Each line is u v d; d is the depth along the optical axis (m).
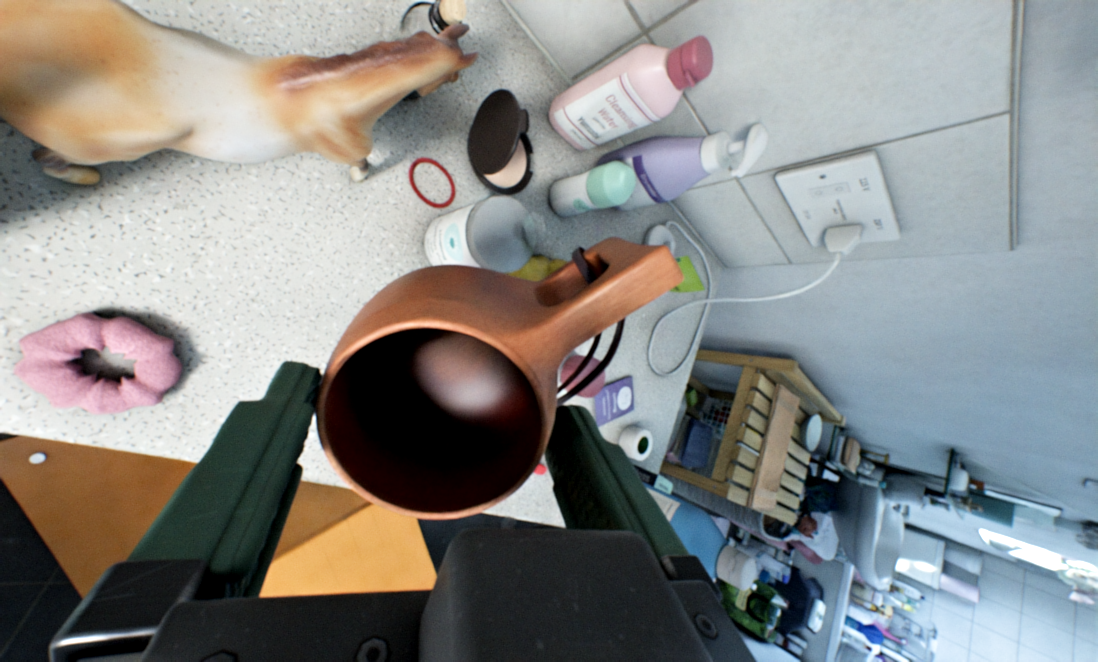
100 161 0.179
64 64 0.142
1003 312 0.539
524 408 0.186
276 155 0.201
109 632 0.055
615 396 0.515
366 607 0.059
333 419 0.137
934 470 1.452
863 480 1.511
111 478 0.846
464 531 0.052
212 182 0.262
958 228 0.429
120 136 0.157
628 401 0.533
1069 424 0.765
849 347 0.795
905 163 0.381
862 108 0.349
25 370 0.214
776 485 0.991
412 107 0.335
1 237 0.215
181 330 0.259
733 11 0.316
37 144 0.219
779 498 1.040
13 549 0.789
